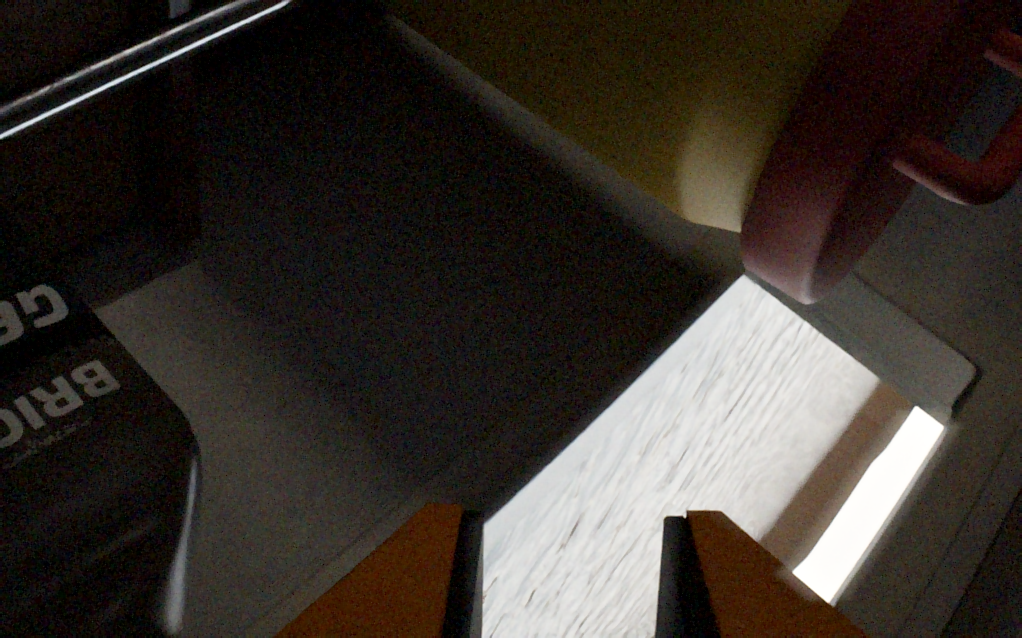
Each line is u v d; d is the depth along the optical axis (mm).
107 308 433
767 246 333
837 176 302
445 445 418
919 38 289
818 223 312
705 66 323
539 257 505
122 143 435
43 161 404
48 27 374
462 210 519
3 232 320
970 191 322
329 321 453
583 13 347
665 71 333
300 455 400
